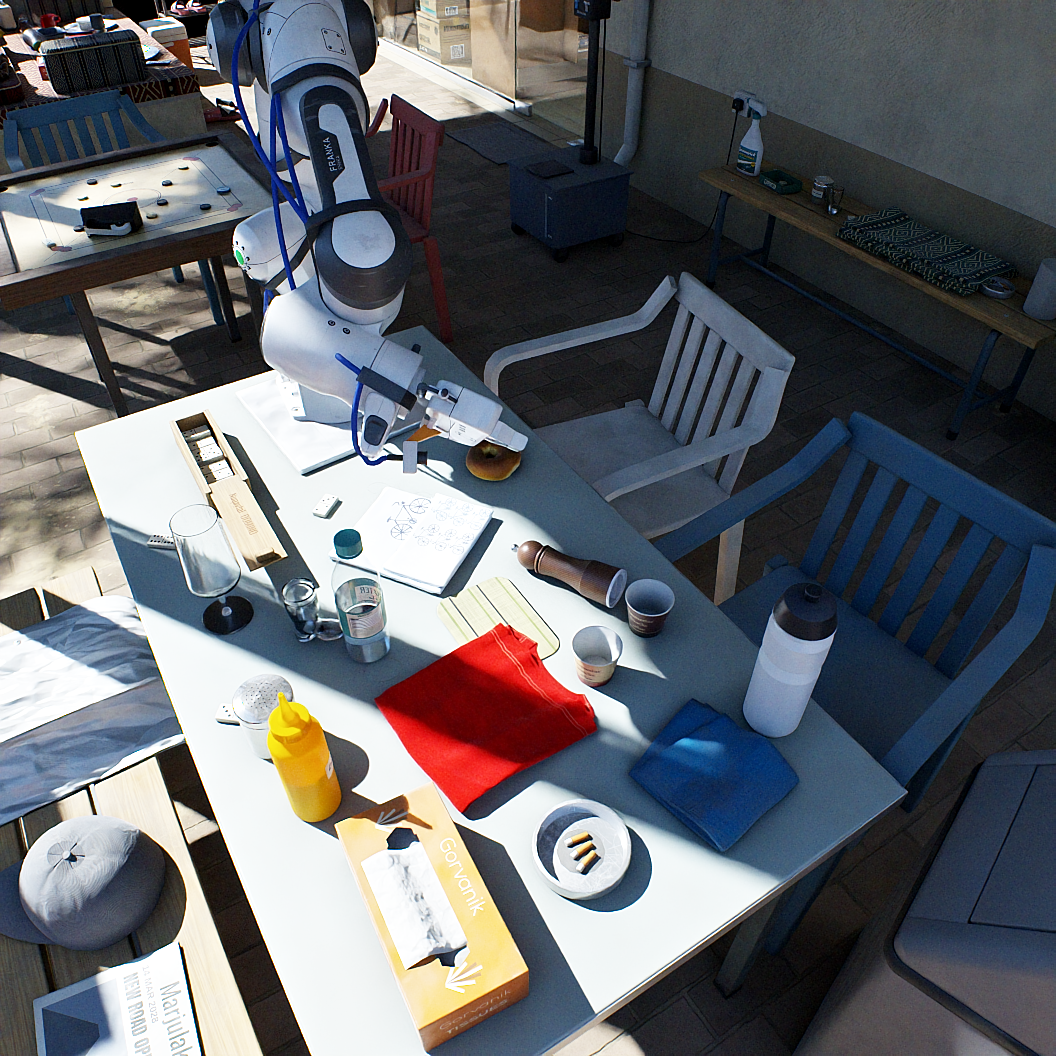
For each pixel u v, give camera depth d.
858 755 1.041
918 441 2.748
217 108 5.255
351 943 0.874
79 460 2.661
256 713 0.982
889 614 1.583
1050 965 0.818
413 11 6.488
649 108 4.004
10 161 2.850
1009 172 2.653
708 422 1.920
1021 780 1.064
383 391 0.916
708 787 0.981
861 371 3.054
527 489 1.412
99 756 1.367
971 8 2.552
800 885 1.415
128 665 1.503
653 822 0.977
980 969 0.883
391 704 1.079
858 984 1.092
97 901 1.122
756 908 0.921
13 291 2.066
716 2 3.413
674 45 3.708
